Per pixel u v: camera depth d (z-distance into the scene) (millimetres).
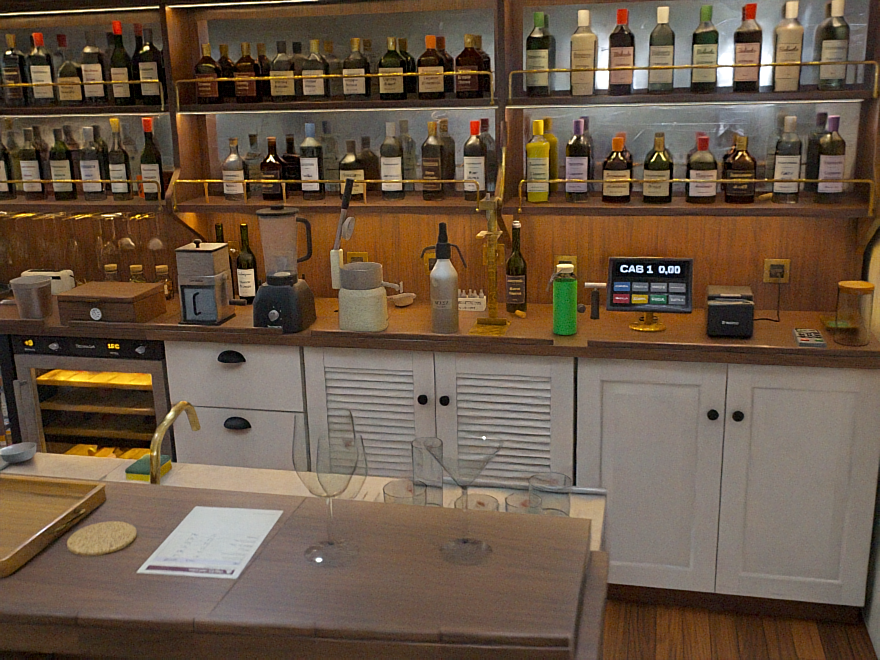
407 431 3167
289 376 3208
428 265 3521
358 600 1256
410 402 3136
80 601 1273
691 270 3051
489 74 3124
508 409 3063
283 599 1264
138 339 3306
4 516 1508
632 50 3079
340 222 3099
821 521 2925
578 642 1223
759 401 2874
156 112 3456
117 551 1405
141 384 3414
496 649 1149
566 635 1139
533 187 3195
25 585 1317
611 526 3089
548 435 3065
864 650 2918
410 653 1164
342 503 1541
